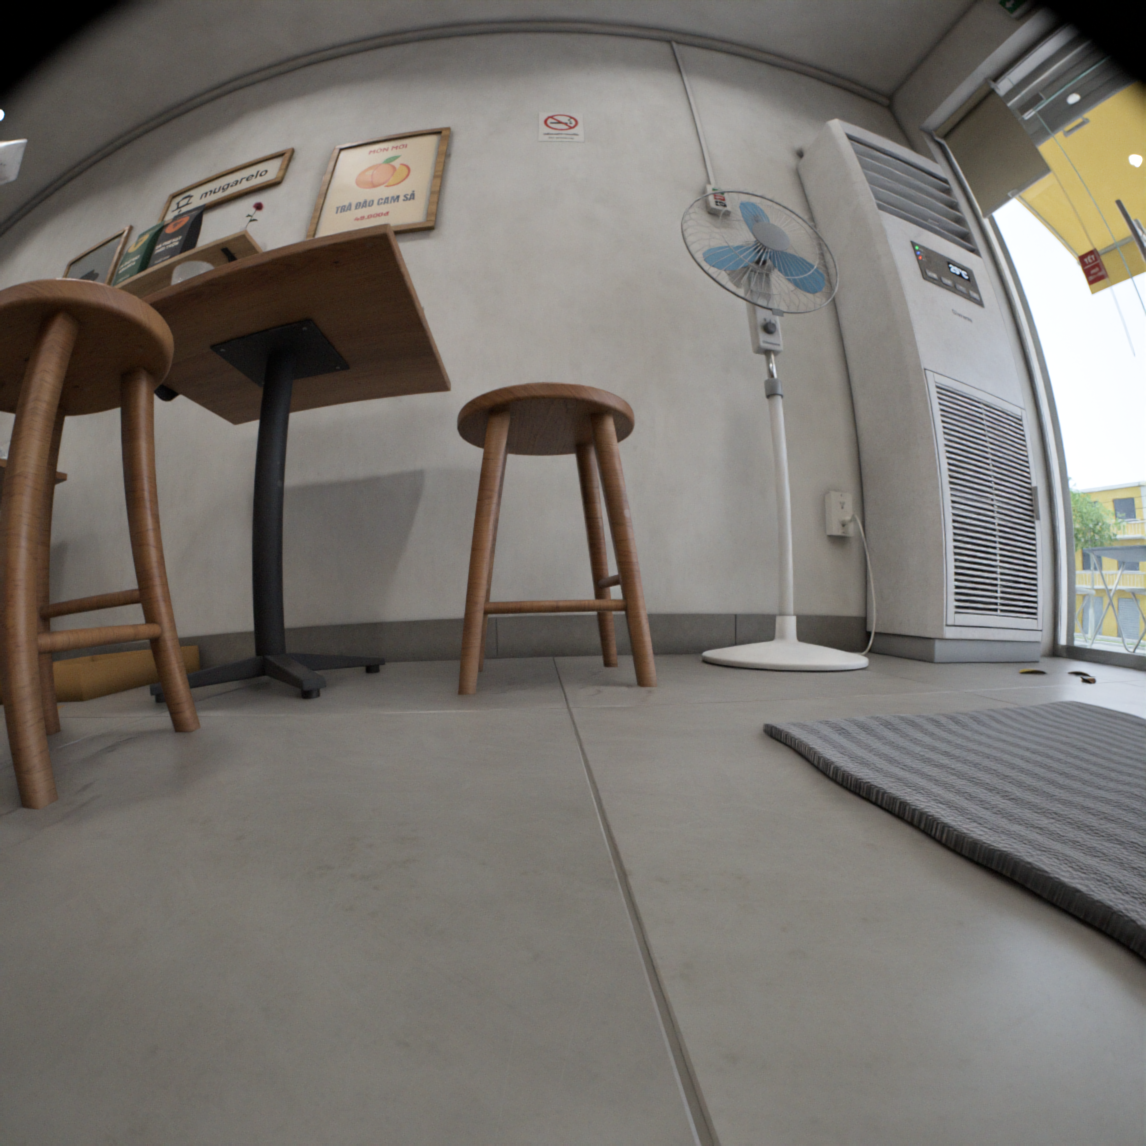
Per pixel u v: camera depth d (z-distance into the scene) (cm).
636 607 73.2
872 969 13.2
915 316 86.7
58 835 19.1
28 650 22.5
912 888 17.4
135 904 15.2
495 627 121.9
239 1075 8.7
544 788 32.6
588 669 96.8
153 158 76.3
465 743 44.0
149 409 37.7
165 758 36.6
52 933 11.3
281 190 93.2
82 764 32.6
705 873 21.0
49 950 10.3
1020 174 63.8
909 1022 10.4
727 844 23.6
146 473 38.9
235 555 113.9
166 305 46.3
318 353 76.4
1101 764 25.4
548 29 81.6
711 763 36.8
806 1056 10.2
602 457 71.8
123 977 10.8
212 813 26.0
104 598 41.0
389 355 83.9
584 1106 9.4
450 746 43.0
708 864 21.8
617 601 73.4
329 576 117.2
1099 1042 6.4
